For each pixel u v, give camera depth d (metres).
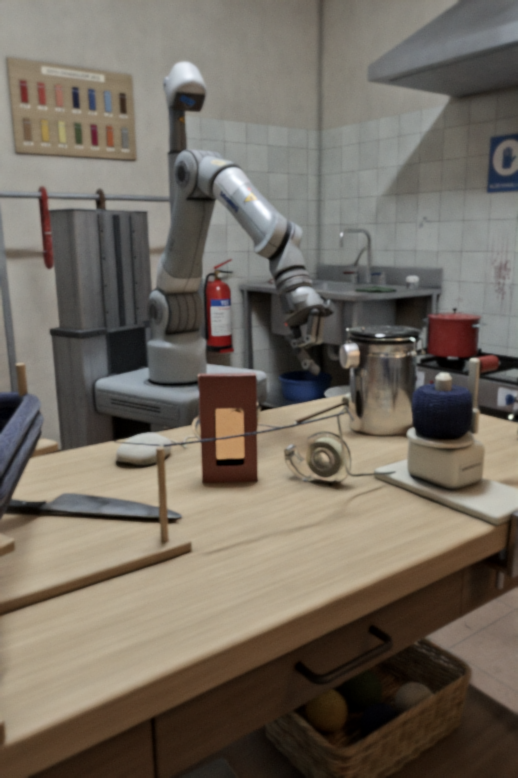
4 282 2.739
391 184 3.550
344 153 3.805
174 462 1.032
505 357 2.988
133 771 0.585
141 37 3.197
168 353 1.365
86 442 1.472
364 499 0.879
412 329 1.163
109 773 0.570
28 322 3.123
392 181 3.541
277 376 4.097
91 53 3.070
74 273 1.401
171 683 0.539
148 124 3.299
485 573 0.878
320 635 0.639
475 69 2.573
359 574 0.684
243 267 3.796
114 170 3.238
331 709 1.205
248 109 3.626
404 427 1.160
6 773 0.465
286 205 3.898
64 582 0.651
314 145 3.941
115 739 0.567
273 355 4.047
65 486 0.937
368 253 3.669
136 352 1.559
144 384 1.407
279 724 1.167
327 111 3.871
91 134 3.120
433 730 1.181
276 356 4.063
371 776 1.098
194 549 0.743
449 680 1.264
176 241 1.294
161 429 1.667
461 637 1.856
